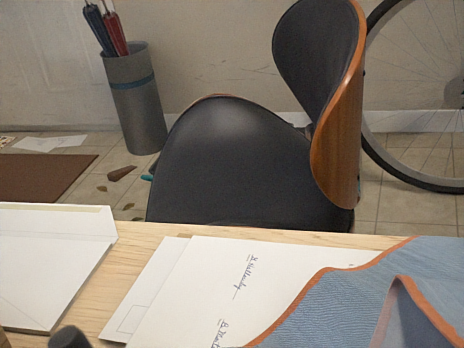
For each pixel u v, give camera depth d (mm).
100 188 2153
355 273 346
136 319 365
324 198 1067
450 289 235
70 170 2310
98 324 373
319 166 822
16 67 2562
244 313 353
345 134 829
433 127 2111
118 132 2573
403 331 249
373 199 1811
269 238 423
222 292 373
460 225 1632
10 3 2393
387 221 1702
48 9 2349
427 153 1997
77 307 390
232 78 2267
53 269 425
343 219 1028
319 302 324
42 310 387
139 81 2176
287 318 330
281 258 393
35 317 382
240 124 1288
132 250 437
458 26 1911
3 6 2411
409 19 1946
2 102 2699
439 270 355
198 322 353
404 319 252
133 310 373
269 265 389
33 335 374
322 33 1053
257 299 362
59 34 2398
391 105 2129
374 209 1764
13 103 2682
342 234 413
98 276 416
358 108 855
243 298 365
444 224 1647
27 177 2318
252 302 360
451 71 1996
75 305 393
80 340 161
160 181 1231
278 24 1234
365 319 309
